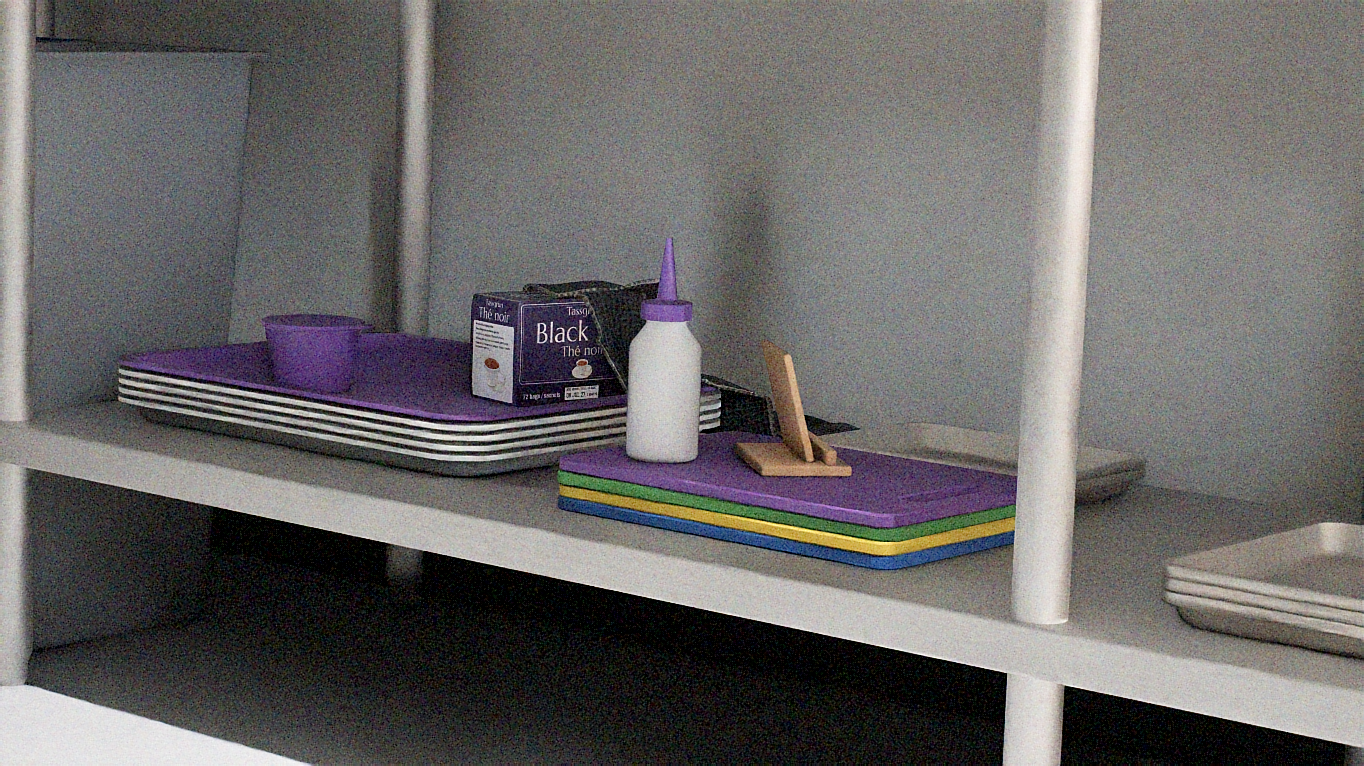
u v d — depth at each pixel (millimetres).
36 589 2773
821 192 2732
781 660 2800
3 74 2570
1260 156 2441
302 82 3159
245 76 2866
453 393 2613
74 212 2733
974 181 2623
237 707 2606
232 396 2544
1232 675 1835
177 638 2861
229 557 3256
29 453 2578
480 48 2990
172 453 2474
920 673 2698
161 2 3293
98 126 2738
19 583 2635
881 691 2728
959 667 2670
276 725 2550
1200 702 1852
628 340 2574
